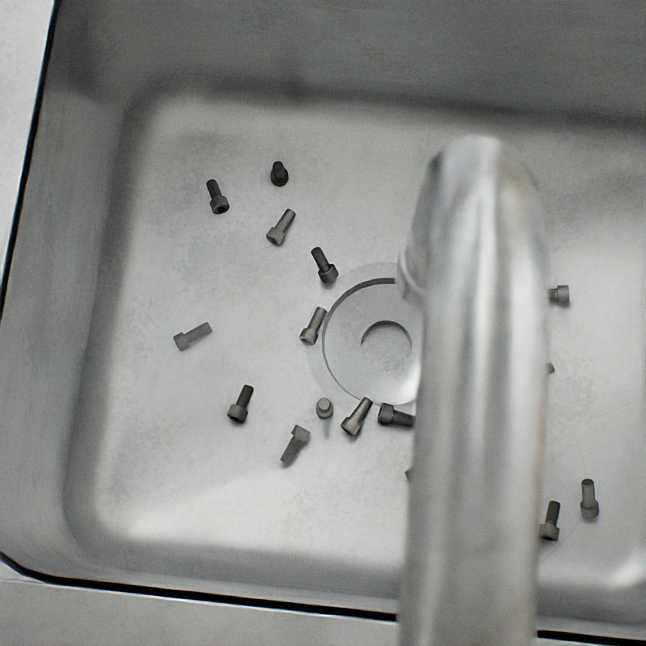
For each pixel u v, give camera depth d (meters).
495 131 0.684
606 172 0.692
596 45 0.585
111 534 0.624
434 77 0.644
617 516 0.635
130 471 0.647
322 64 0.643
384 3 0.564
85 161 0.596
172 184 0.694
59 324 0.576
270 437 0.651
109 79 0.624
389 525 0.636
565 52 0.596
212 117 0.696
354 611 0.497
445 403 0.158
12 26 0.520
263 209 0.689
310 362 0.662
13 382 0.507
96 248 0.640
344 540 0.634
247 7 0.584
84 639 0.445
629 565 0.623
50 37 0.524
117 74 0.630
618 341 0.663
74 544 0.598
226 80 0.679
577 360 0.660
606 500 0.638
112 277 0.658
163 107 0.689
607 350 0.661
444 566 0.152
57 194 0.549
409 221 0.686
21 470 0.533
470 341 0.159
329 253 0.681
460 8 0.561
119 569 0.598
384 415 0.640
